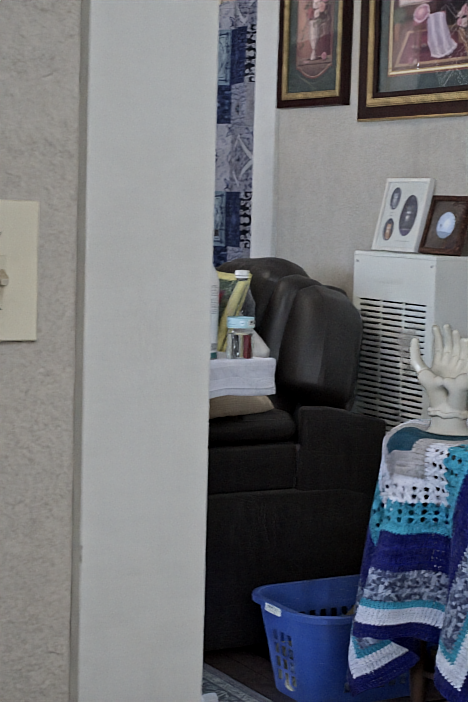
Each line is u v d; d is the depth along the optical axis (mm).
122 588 1311
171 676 1343
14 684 1292
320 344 4343
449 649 3200
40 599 1296
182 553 1337
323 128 5013
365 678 3521
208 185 1314
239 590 4206
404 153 4630
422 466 3292
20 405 1270
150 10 1271
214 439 4136
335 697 3869
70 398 1292
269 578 4250
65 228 1275
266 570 4242
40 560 1293
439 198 4449
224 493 4164
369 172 4792
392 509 3346
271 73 5250
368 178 4797
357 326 4421
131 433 1301
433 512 3310
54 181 1266
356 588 4216
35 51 1247
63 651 1312
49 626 1303
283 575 4272
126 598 1314
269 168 5277
